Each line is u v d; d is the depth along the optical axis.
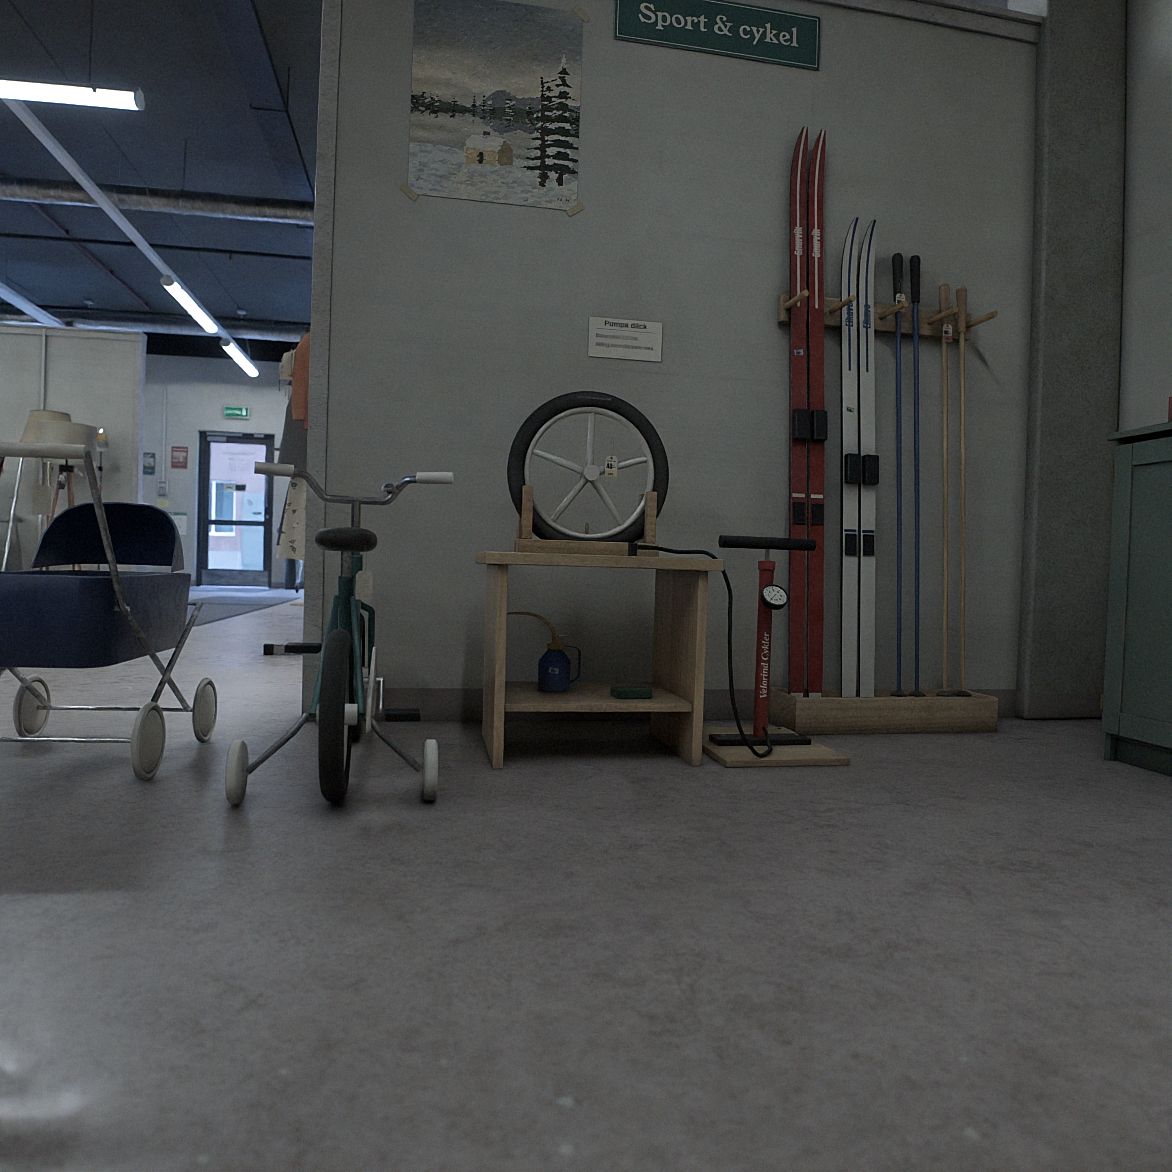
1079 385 2.544
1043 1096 0.682
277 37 4.781
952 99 2.489
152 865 1.142
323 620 2.204
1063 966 0.919
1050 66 2.492
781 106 2.389
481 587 2.278
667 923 1.016
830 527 2.460
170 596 1.810
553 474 2.304
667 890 1.121
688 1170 0.590
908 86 2.461
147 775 1.554
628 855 1.255
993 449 2.551
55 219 7.498
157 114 5.655
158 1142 0.596
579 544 1.966
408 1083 0.682
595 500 2.328
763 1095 0.680
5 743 1.820
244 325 9.420
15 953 0.870
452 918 1.011
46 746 1.809
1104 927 1.026
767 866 1.223
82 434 5.805
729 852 1.281
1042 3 2.507
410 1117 0.639
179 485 10.995
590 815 1.452
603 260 2.309
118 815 1.354
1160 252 2.429
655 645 2.160
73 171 5.145
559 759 1.867
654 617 2.177
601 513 2.332
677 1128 0.636
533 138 2.260
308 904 1.035
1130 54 2.533
